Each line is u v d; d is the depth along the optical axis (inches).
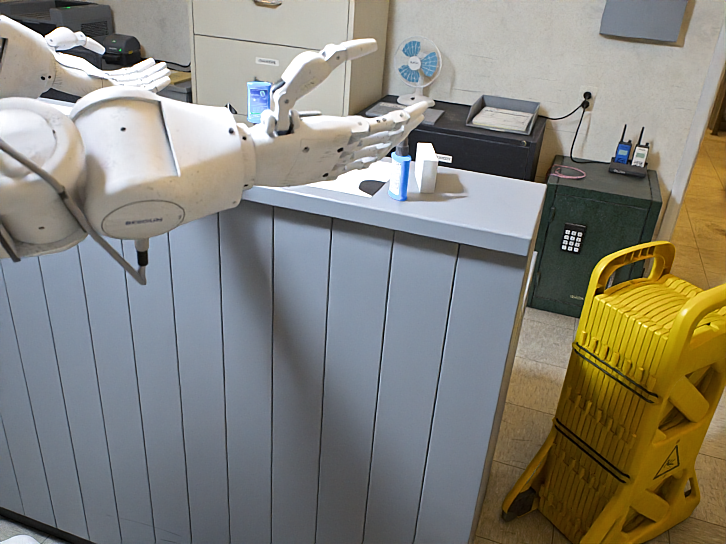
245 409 46.50
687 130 109.15
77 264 46.00
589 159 116.39
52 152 16.91
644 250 61.52
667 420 62.66
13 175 16.45
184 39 133.03
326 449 45.48
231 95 113.44
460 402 39.97
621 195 99.74
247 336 43.51
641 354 56.06
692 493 70.76
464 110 115.47
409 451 43.01
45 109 17.36
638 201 99.27
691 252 139.22
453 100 120.04
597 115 112.86
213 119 19.49
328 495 47.38
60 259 46.36
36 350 51.56
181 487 52.75
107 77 32.15
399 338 39.48
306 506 48.68
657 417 56.48
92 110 18.40
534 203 38.15
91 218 18.03
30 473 59.30
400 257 37.11
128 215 18.19
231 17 107.41
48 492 59.64
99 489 56.72
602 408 61.05
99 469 55.47
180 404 48.60
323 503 47.91
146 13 133.42
